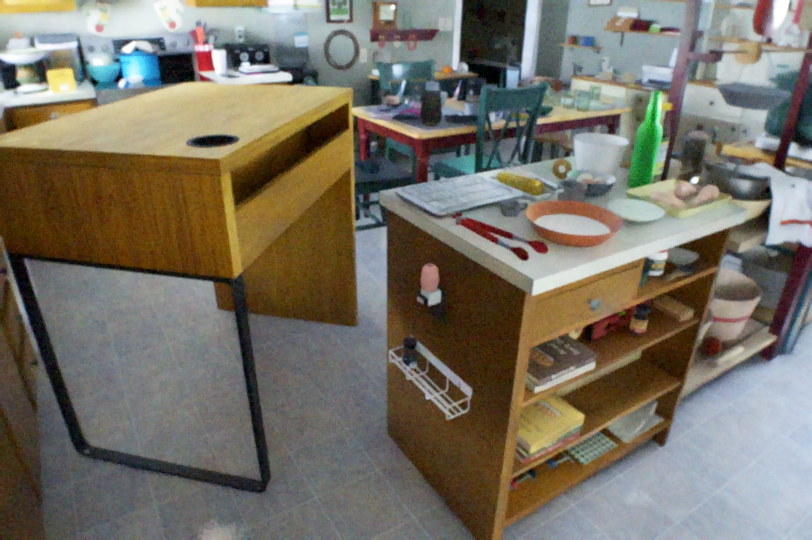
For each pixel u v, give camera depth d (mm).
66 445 1917
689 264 1605
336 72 4804
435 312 1506
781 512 1689
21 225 1465
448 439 1621
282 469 1850
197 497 1735
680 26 4903
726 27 4368
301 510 1701
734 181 1665
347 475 1832
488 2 6724
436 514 1696
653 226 1418
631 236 1356
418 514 1695
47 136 1447
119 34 3820
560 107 3772
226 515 1677
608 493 1770
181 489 1761
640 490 1780
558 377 1404
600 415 1672
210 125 1560
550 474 1684
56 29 3605
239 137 1431
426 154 3108
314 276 2567
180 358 2402
